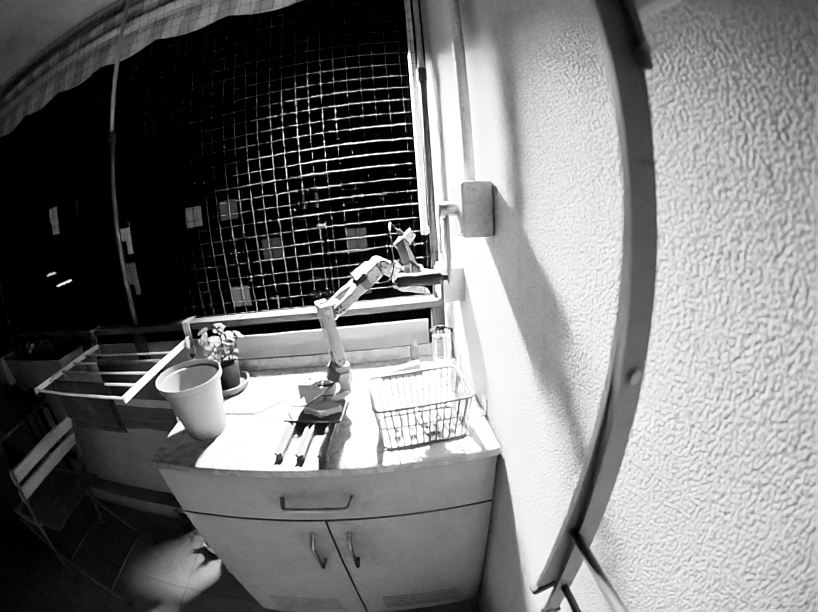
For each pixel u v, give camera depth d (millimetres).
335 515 637
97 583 560
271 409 787
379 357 1031
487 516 694
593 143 270
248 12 836
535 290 446
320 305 696
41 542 612
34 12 328
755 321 126
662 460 202
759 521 92
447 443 647
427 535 689
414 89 962
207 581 873
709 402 161
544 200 389
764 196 110
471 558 747
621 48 123
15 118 677
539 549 426
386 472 615
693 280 178
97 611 470
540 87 340
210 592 823
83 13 556
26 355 814
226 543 645
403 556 708
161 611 642
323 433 697
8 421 646
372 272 728
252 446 642
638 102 132
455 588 795
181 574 865
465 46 563
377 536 672
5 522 504
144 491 1199
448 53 687
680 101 155
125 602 598
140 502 1136
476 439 650
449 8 489
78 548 670
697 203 165
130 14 695
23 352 783
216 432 662
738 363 138
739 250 135
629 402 179
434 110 933
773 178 100
